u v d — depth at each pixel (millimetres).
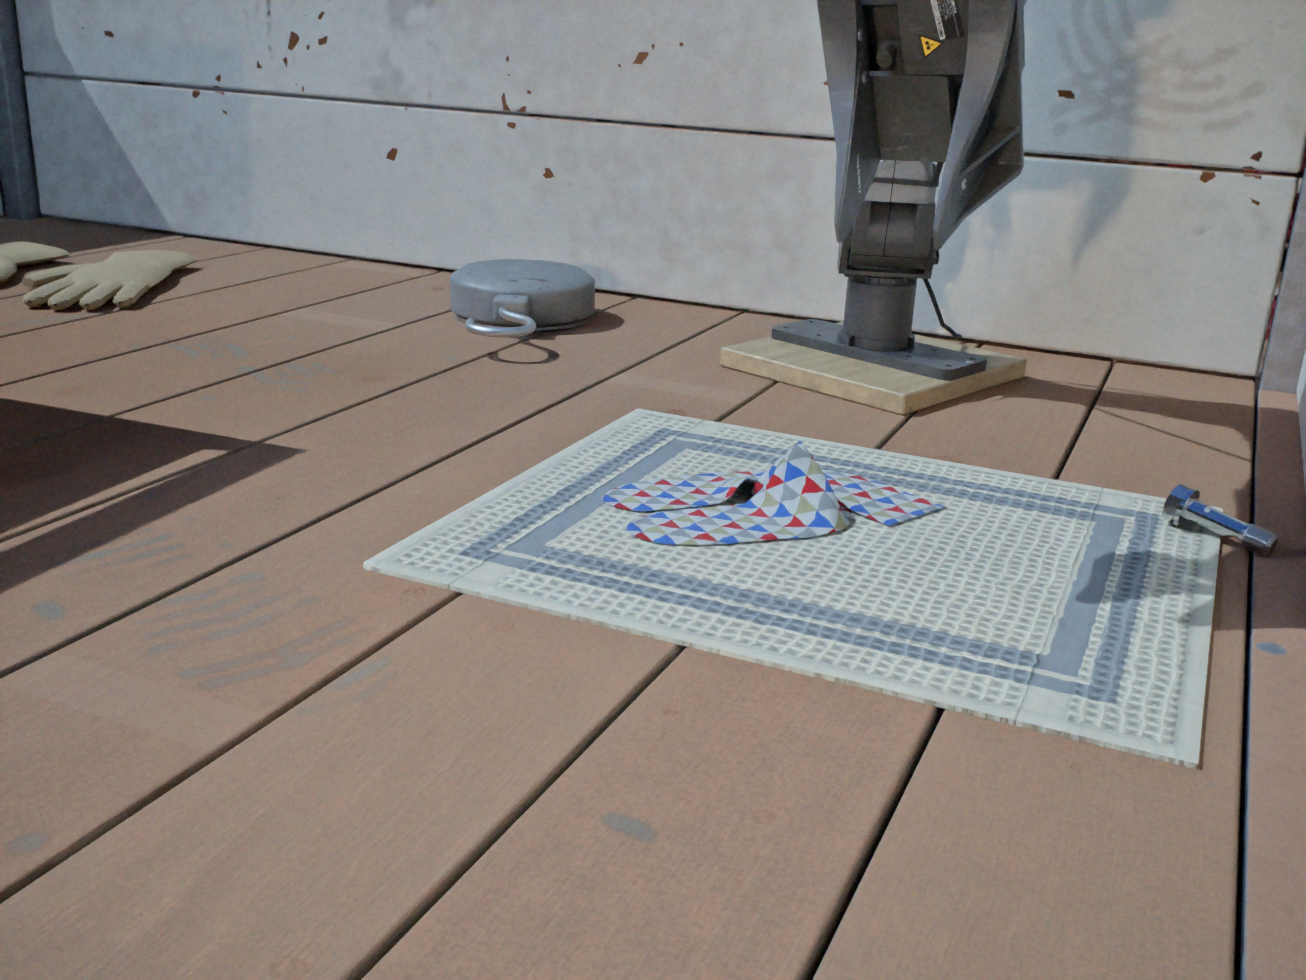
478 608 678
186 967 416
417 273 1547
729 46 1337
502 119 1468
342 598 682
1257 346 1216
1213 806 532
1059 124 1229
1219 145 1180
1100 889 476
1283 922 464
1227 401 1151
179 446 903
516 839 489
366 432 953
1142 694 615
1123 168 1218
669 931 443
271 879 460
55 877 456
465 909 449
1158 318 1244
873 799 525
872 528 806
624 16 1373
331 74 1543
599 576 717
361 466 881
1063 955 441
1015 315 1298
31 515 771
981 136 655
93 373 1069
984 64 620
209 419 965
